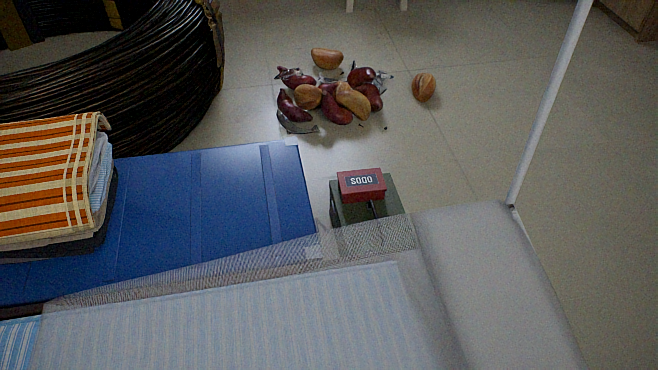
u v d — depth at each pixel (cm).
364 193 141.5
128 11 230.7
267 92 208.3
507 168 176.3
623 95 207.6
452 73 218.8
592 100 205.1
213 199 118.8
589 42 238.0
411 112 199.0
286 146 132.4
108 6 231.2
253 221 114.1
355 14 257.2
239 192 120.5
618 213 161.6
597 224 158.3
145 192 120.4
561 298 139.3
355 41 238.0
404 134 189.3
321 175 173.5
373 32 244.1
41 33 233.9
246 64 223.4
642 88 211.2
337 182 150.2
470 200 165.4
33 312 90.8
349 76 202.3
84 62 141.8
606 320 134.5
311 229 112.4
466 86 211.9
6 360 76.7
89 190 101.0
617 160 179.4
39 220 93.8
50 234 94.5
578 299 139.1
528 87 211.5
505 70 220.7
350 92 187.7
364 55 229.1
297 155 129.9
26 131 105.1
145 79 152.0
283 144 133.0
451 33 243.6
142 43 151.4
